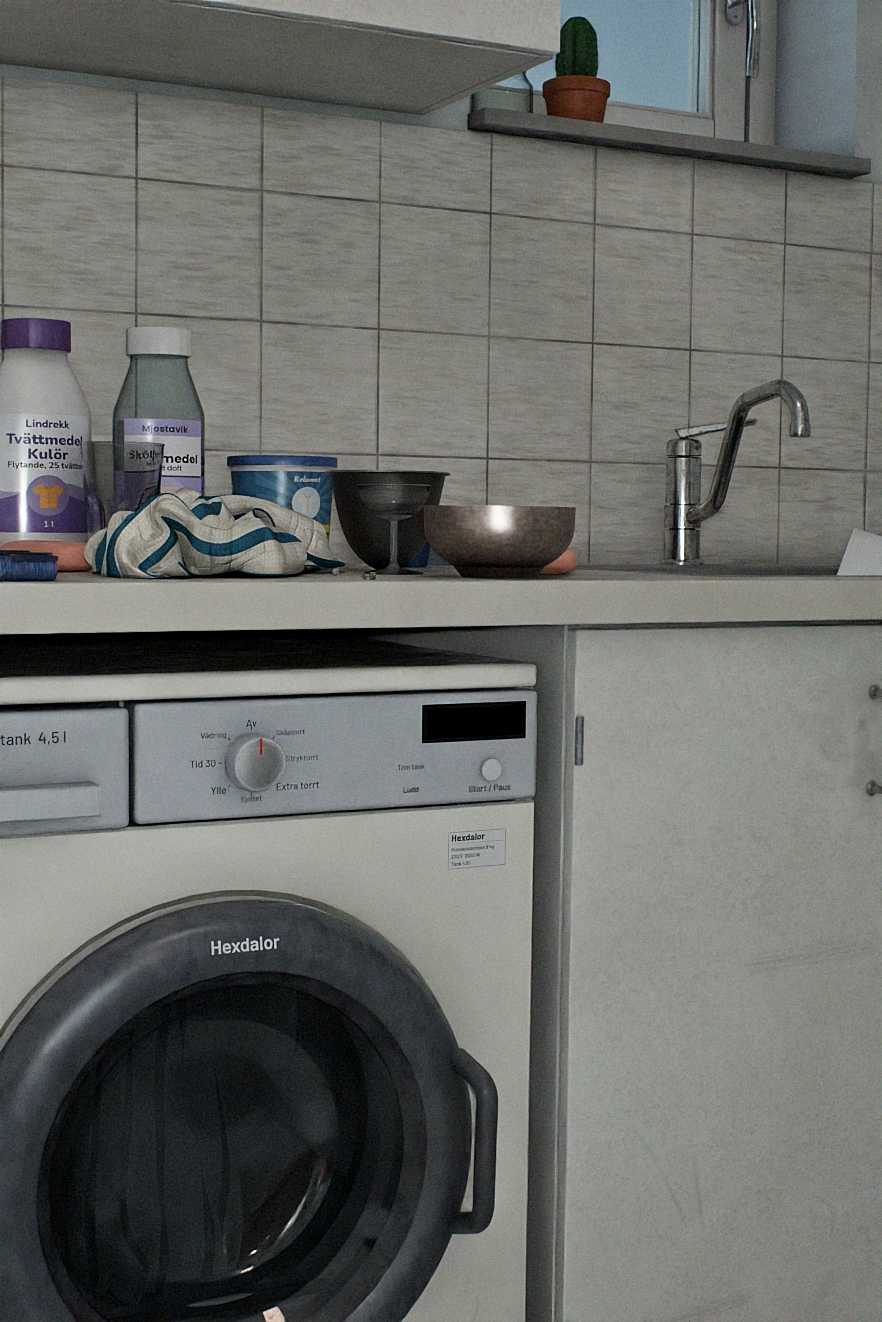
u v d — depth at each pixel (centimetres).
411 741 157.2
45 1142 141.1
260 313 209.2
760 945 174.8
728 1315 176.5
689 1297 174.1
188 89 203.9
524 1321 167.7
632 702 165.8
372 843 156.7
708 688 169.6
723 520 241.2
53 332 182.7
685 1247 173.4
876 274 249.9
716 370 238.9
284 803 152.2
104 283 200.5
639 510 235.0
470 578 162.2
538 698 168.4
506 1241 166.1
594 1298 169.0
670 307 234.8
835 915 178.8
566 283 227.5
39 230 196.8
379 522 178.7
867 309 249.7
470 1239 164.3
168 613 142.1
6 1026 143.7
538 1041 170.0
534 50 187.5
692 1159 173.0
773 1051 176.5
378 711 155.5
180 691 147.4
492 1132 153.8
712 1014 172.7
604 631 163.9
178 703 147.5
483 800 161.2
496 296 223.1
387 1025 154.1
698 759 169.7
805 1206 179.9
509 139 222.3
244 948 146.8
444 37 182.9
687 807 169.6
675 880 169.6
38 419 182.2
